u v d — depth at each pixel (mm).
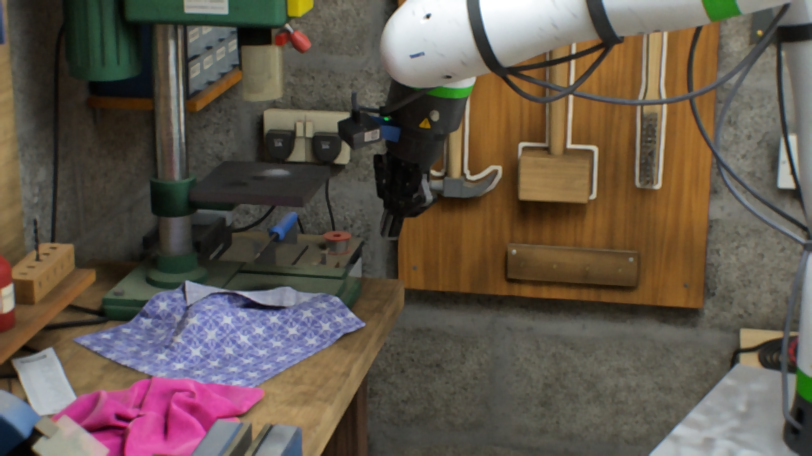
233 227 2890
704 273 2714
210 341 2159
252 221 2879
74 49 2242
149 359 2141
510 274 2768
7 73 2128
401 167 2125
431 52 1873
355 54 2753
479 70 1887
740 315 2756
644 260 2727
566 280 2752
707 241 2728
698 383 2806
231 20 2176
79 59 2240
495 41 1852
